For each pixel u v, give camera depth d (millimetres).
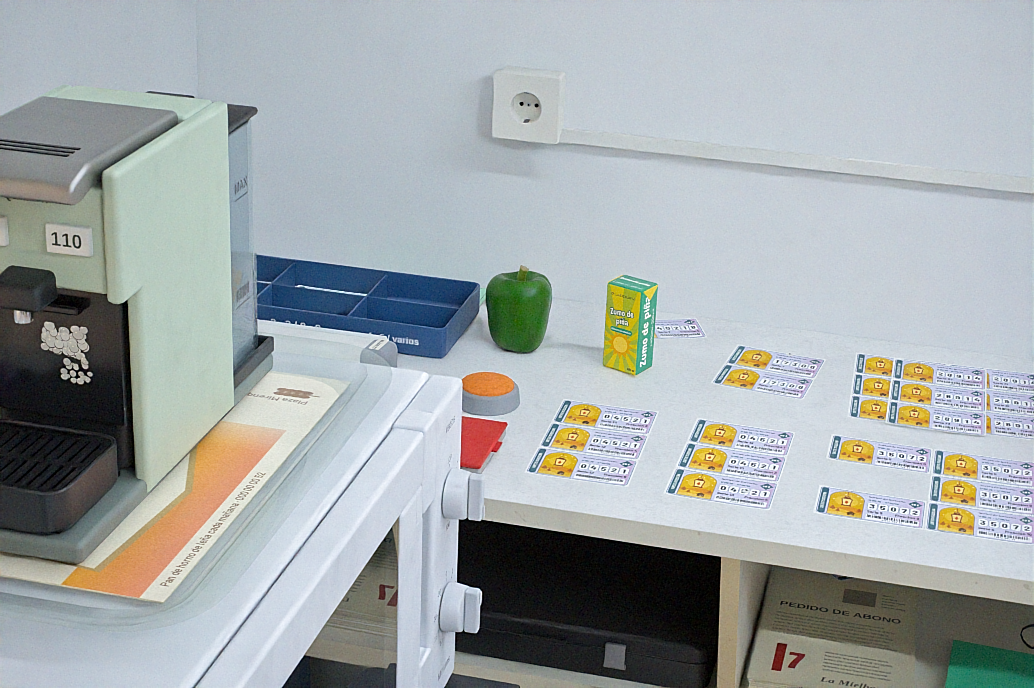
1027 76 2154
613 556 2188
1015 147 2188
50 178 1047
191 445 1226
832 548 1810
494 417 2059
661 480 1931
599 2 2248
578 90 2295
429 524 1364
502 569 2149
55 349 1147
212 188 1203
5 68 1931
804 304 2324
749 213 2298
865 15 2175
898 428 2073
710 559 2190
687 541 1841
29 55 1977
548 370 2185
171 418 1187
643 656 2028
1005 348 2280
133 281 1104
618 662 2029
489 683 1488
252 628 1055
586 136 2303
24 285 1086
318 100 2386
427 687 1409
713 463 1972
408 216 2414
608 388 2144
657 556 2192
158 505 1174
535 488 1903
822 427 2068
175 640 1038
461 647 2083
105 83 2160
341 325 2215
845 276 2297
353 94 2371
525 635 2048
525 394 2119
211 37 2391
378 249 2442
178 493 1190
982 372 2225
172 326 1169
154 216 1121
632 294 2145
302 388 1348
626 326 2164
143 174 1098
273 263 2391
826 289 2309
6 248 1103
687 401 2119
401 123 2369
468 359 2206
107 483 1139
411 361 2194
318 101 2387
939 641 2151
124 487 1156
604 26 2257
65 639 1034
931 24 2160
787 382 2179
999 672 2062
